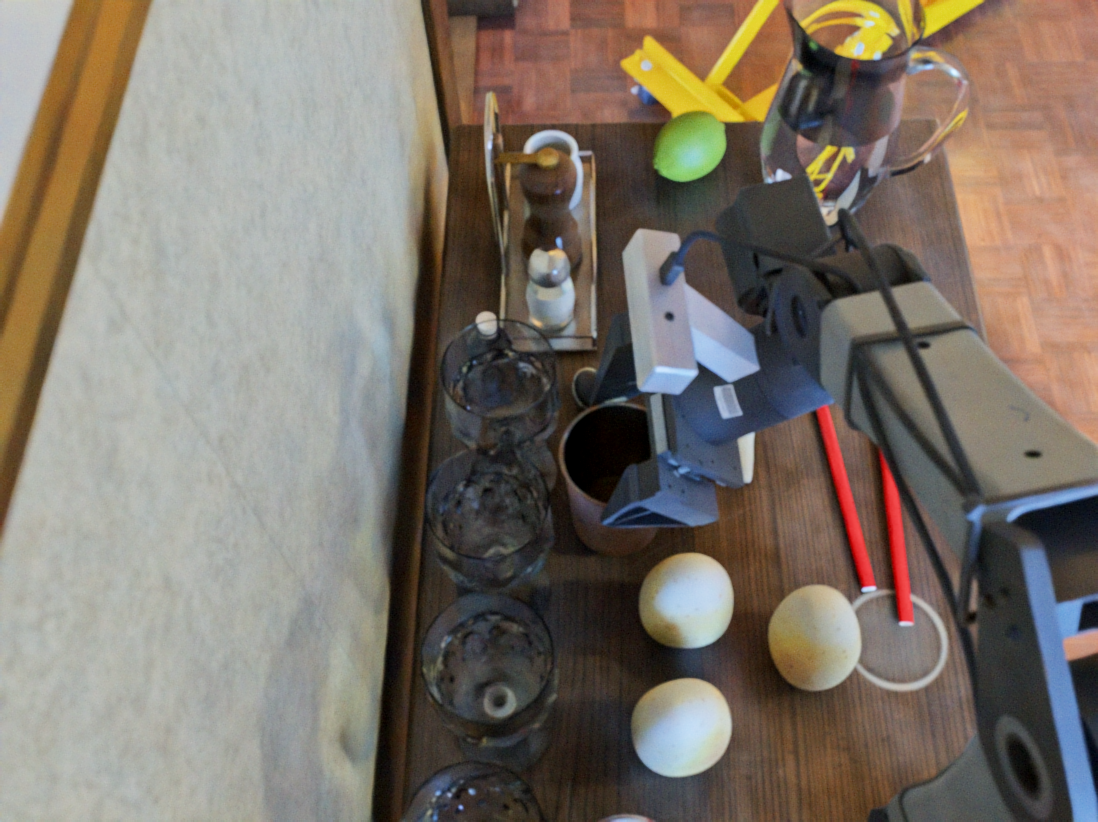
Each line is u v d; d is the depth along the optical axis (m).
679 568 0.739
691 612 0.739
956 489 0.394
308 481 0.610
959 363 0.485
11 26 0.280
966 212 2.010
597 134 1.066
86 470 0.338
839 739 0.777
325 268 0.653
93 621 0.342
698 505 0.696
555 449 0.898
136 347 0.376
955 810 0.507
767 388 0.646
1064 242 1.969
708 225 1.007
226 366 0.471
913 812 0.566
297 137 0.590
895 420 0.473
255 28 0.515
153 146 0.392
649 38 2.078
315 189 0.629
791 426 0.902
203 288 0.443
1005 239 1.977
